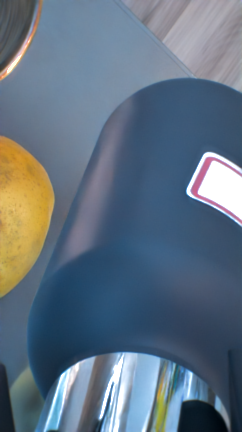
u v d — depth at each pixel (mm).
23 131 491
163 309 109
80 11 497
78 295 112
